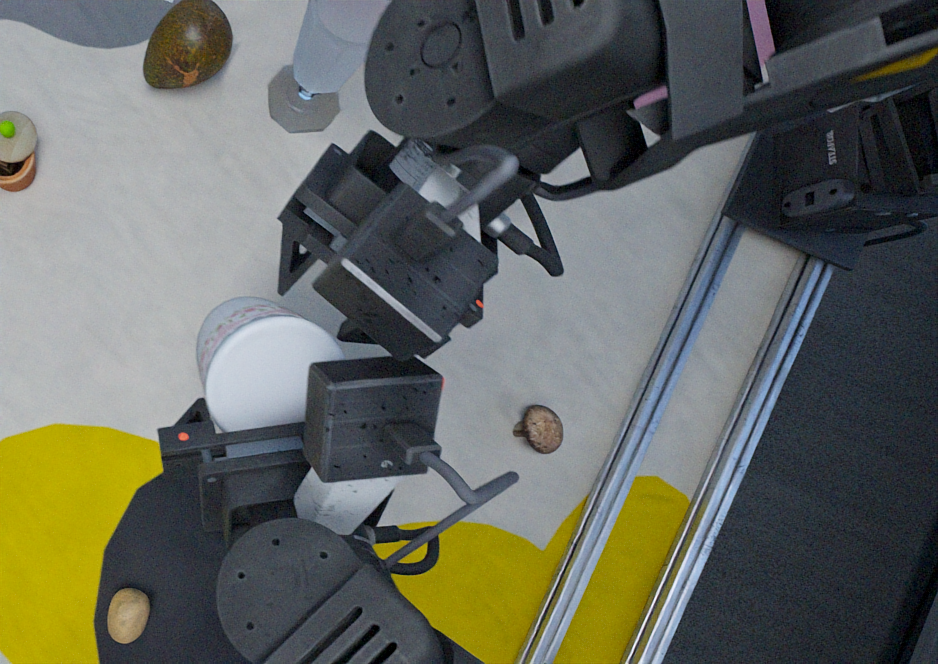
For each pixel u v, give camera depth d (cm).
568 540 58.4
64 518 58.7
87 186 59.9
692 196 59.5
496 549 58.4
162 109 60.2
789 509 147.9
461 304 18.2
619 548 58.3
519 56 16.3
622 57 15.8
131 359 59.3
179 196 59.8
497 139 20.3
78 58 60.4
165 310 59.4
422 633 17.6
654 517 58.4
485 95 17.8
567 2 15.3
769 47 60.0
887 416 148.6
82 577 58.5
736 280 59.2
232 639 21.1
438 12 18.7
